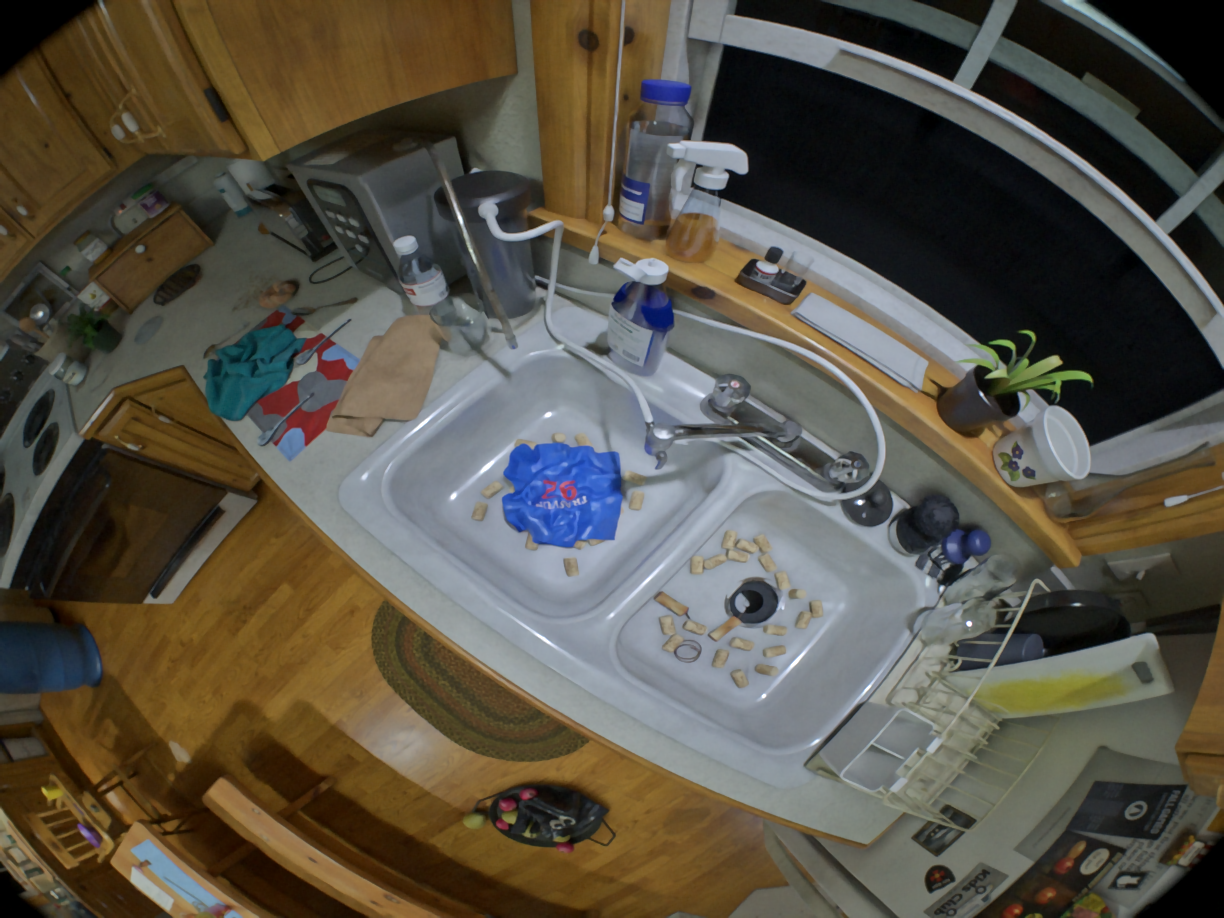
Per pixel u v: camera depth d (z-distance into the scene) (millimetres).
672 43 210
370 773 1151
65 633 1026
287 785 1087
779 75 229
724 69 251
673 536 558
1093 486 342
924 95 145
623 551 725
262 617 1338
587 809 1100
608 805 1143
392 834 1046
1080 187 118
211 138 162
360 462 595
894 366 414
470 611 521
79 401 644
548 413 807
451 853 1029
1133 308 180
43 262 424
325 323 684
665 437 457
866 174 304
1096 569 351
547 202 482
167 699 1160
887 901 224
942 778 404
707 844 1064
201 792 992
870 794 402
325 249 727
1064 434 320
